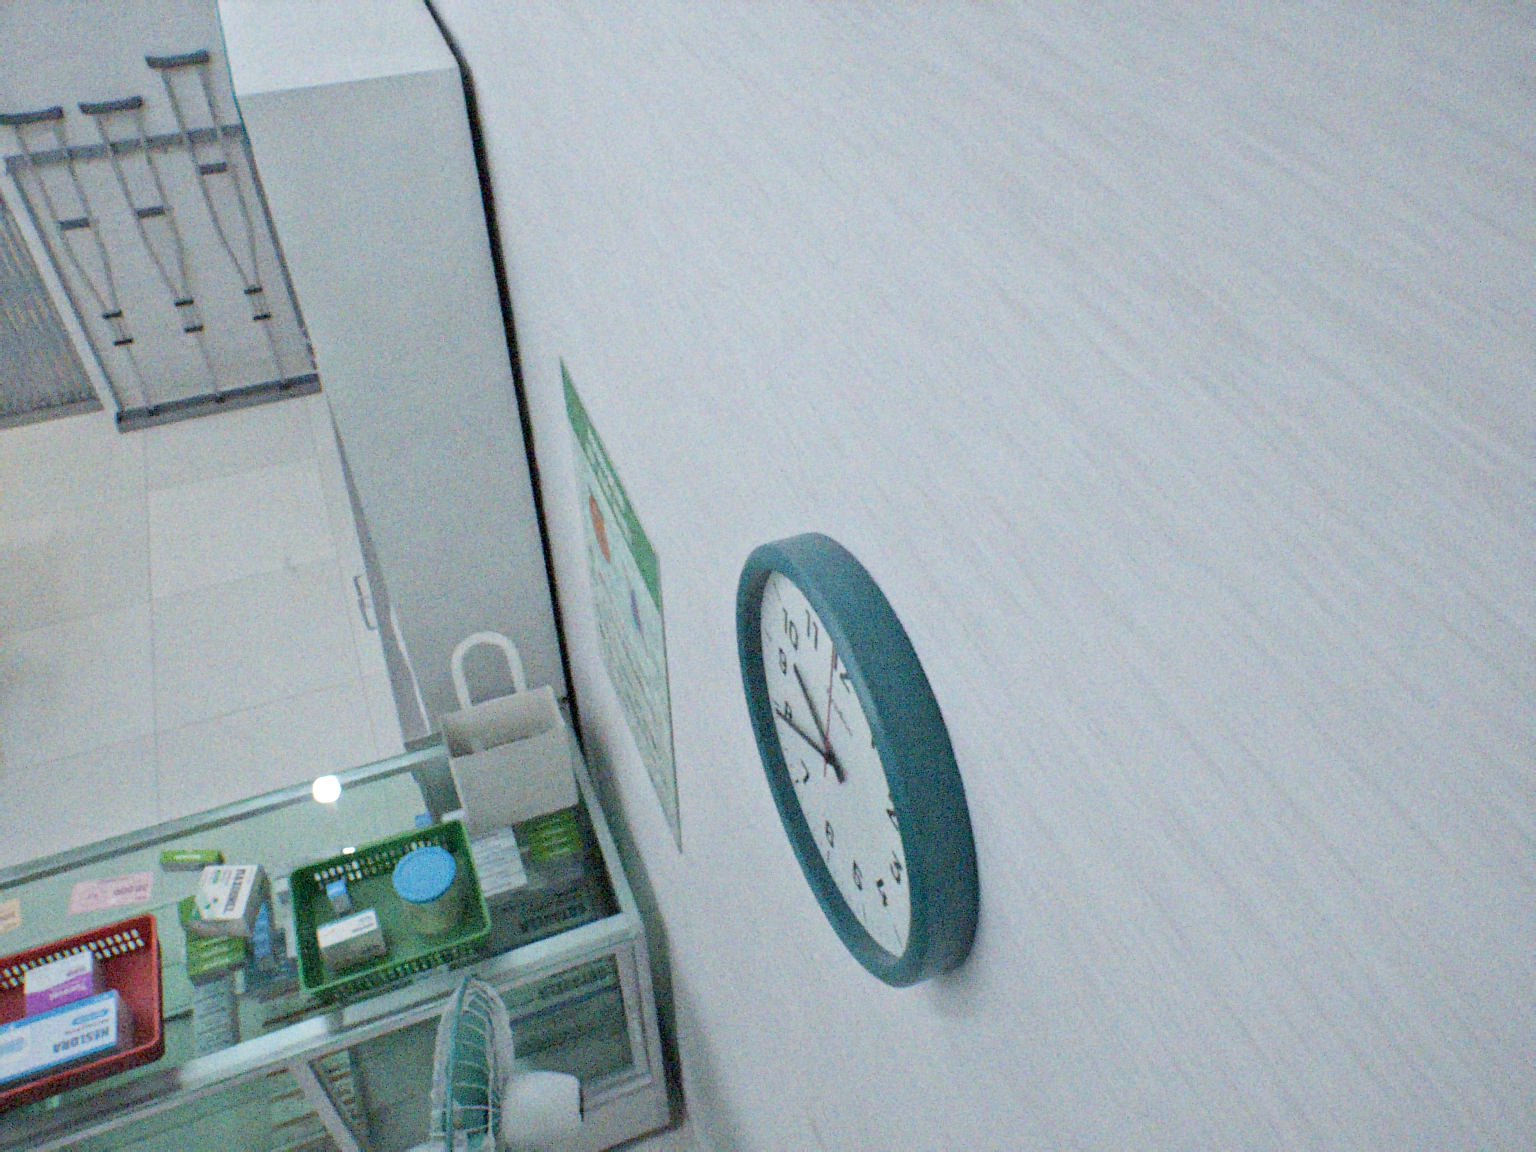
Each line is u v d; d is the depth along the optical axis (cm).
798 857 88.7
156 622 387.2
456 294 185.3
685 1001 213.8
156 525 421.5
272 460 448.7
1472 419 28.6
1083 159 40.3
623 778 215.2
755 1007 145.7
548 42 114.9
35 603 392.9
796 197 65.5
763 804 112.4
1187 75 34.7
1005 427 50.1
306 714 360.1
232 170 423.5
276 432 461.3
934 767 64.2
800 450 75.9
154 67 395.9
